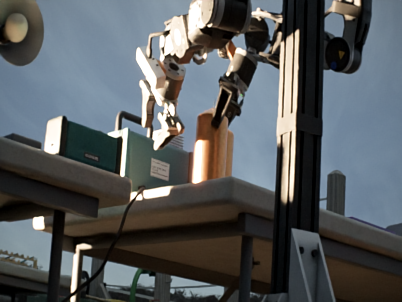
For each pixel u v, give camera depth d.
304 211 1.331
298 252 1.288
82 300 5.641
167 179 1.919
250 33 1.662
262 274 2.357
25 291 3.744
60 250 1.519
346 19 1.534
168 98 1.628
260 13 1.639
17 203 1.673
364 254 1.779
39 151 1.413
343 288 2.523
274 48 1.626
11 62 1.788
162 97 1.628
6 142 1.364
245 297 1.527
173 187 1.582
